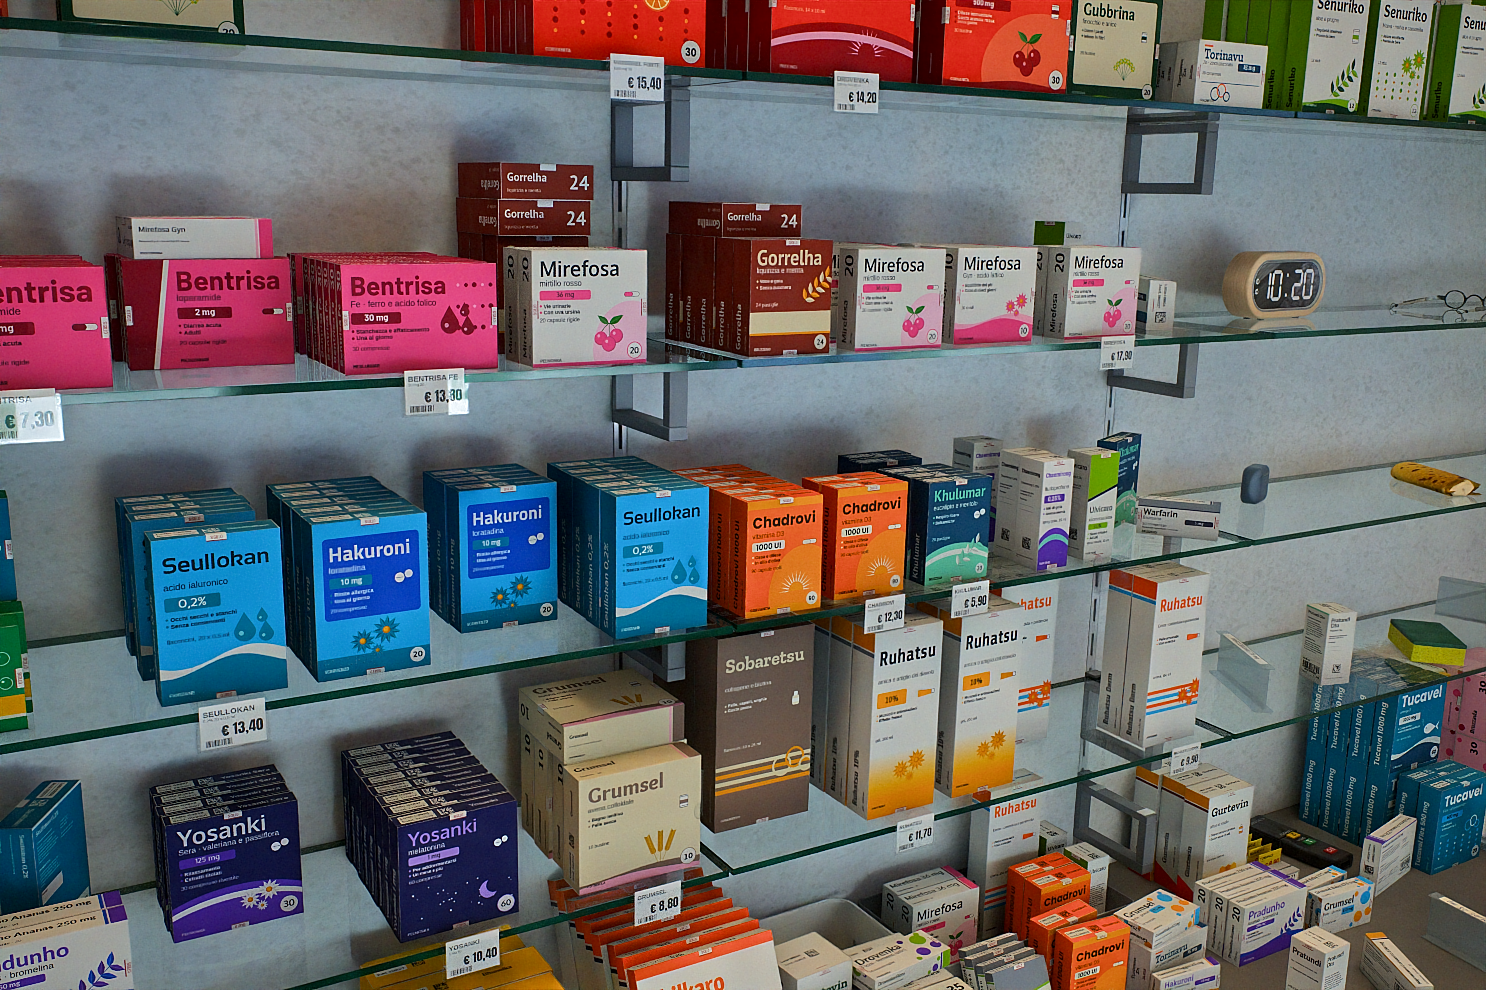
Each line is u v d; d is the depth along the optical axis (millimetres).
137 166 1109
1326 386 1944
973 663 1398
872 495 1290
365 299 1011
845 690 1377
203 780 1184
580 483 1204
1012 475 1436
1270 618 1981
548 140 1283
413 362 1039
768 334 1188
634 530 1155
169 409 1157
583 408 1355
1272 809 2073
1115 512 1594
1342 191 1880
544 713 1249
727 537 1246
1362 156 1887
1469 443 2154
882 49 1201
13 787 1152
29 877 1052
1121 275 1401
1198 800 1764
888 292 1242
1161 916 1590
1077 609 1771
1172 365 1774
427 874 1128
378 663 1072
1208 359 1807
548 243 1165
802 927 1607
